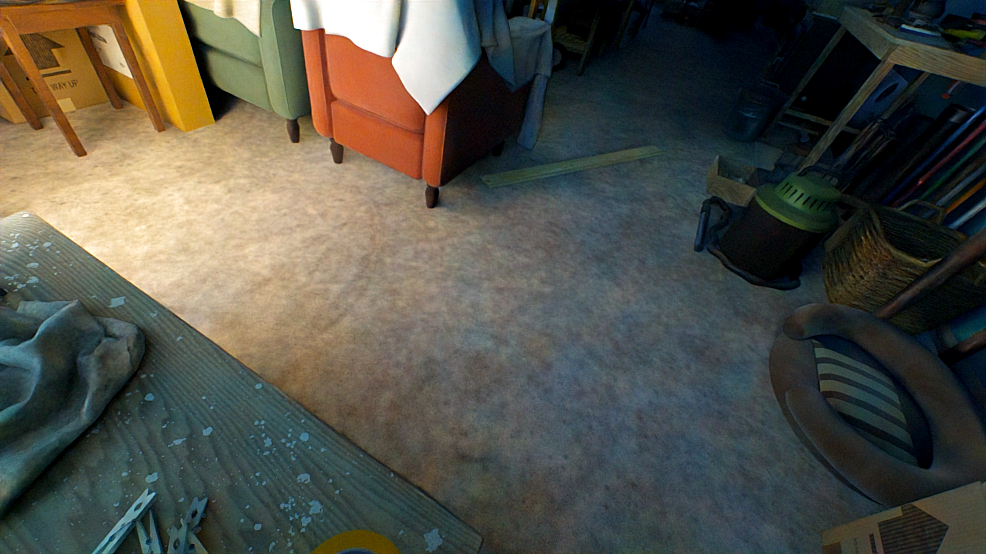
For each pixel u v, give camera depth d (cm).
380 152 152.1
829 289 158.1
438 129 130.6
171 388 49.1
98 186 140.7
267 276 122.8
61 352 46.7
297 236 137.5
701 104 313.1
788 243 147.4
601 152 222.6
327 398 97.9
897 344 124.1
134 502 40.4
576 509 88.2
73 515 38.9
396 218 152.8
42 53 157.3
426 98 119.4
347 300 120.7
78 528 38.3
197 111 174.4
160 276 116.8
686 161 231.0
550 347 119.4
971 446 99.0
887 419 109.0
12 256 59.6
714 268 160.2
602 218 174.4
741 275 157.0
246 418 47.9
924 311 137.9
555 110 257.8
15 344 47.1
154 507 40.3
